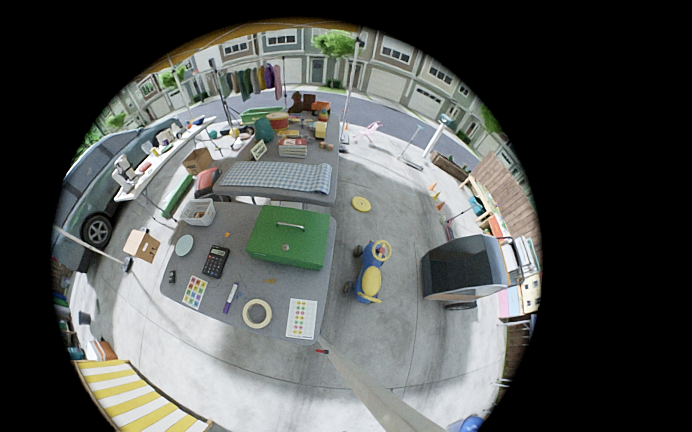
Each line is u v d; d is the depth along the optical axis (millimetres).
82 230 932
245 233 666
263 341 1138
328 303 1247
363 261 1217
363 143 2244
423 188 1825
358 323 1178
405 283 1288
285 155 845
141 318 1148
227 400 923
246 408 904
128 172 706
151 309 1196
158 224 1610
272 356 1094
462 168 1918
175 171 2084
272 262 615
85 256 1044
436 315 1148
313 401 941
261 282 586
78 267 897
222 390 958
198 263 617
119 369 669
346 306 1233
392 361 1032
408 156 2206
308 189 723
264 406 921
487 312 1059
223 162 2017
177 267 611
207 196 1140
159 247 1472
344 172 1846
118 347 964
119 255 1457
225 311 528
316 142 935
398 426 83
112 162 1116
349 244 1440
